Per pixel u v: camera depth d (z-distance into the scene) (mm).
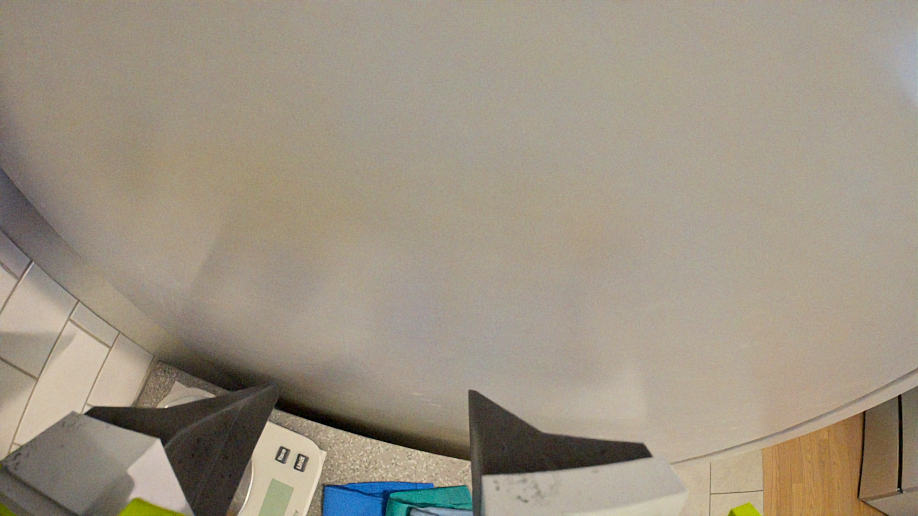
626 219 86
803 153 55
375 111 76
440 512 300
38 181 141
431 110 73
